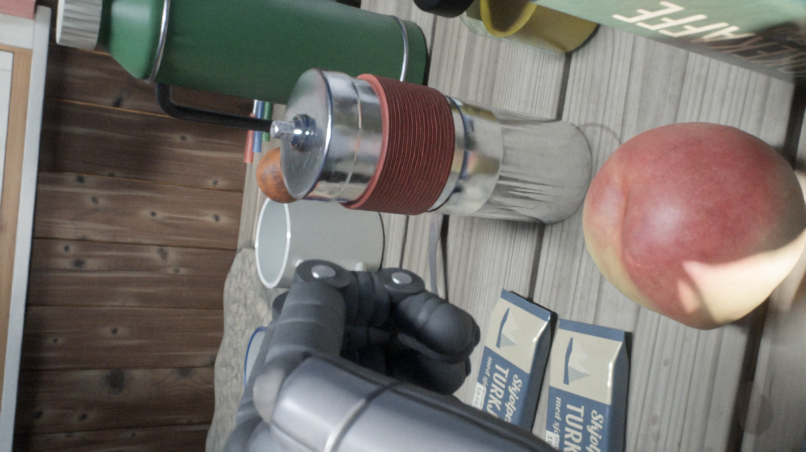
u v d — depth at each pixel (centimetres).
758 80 29.5
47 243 169.3
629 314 34.6
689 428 31.2
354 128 30.1
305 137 31.4
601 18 20.3
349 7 52.0
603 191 27.2
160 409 189.2
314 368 12.6
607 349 34.3
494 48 46.1
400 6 58.1
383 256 57.4
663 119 33.7
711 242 23.6
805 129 27.6
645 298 26.4
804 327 27.1
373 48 51.1
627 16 20.0
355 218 56.6
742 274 23.9
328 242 54.6
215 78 47.4
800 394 27.0
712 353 30.4
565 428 36.0
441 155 32.2
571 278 38.3
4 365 168.5
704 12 19.0
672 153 24.8
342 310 15.7
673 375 32.1
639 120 35.0
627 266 25.7
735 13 18.8
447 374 18.8
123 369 182.9
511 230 43.1
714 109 31.3
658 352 32.9
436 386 18.9
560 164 36.3
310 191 31.0
